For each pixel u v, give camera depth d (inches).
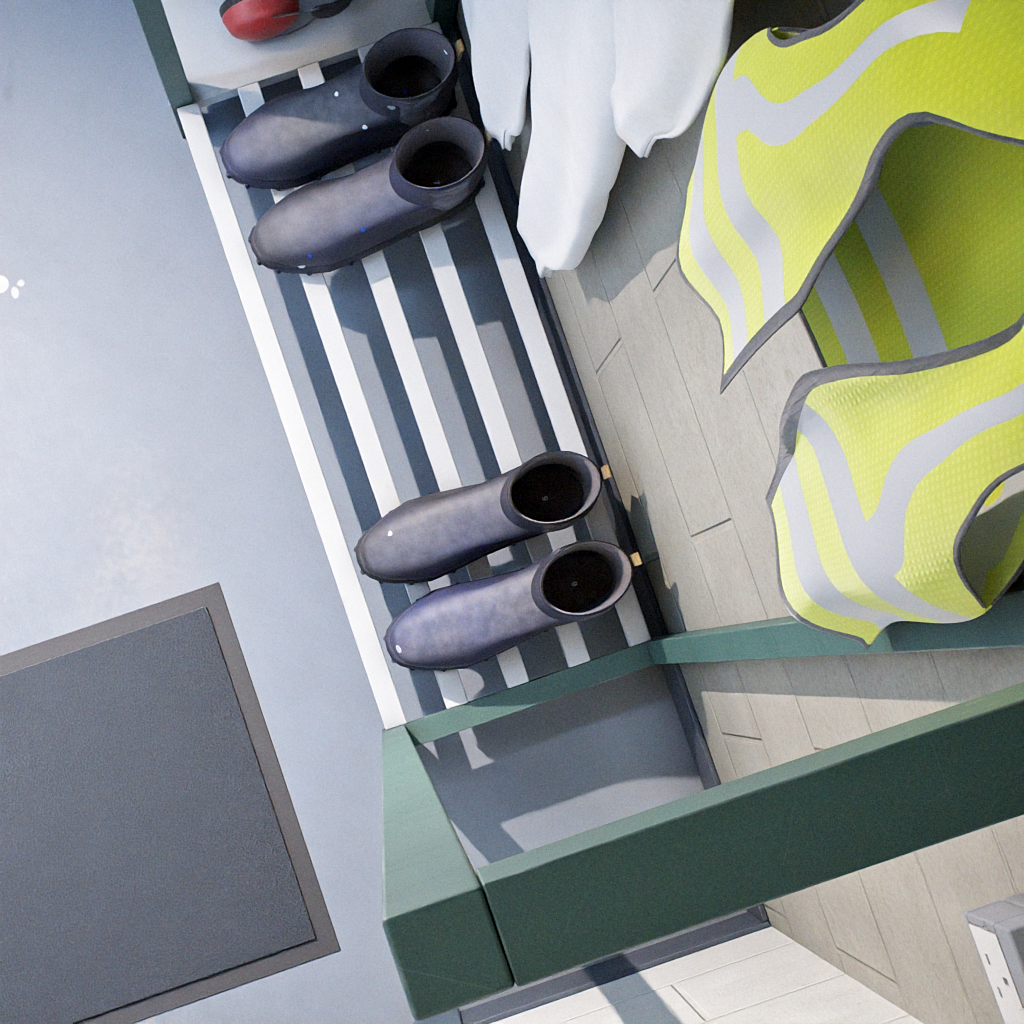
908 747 19.87
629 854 19.77
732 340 44.31
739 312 42.79
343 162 88.48
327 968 91.53
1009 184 31.46
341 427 93.39
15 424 93.27
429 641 84.88
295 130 85.94
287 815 91.96
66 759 91.87
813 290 44.98
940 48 26.83
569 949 19.69
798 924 80.74
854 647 50.43
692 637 74.90
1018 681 42.51
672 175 58.52
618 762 92.34
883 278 39.89
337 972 91.52
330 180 86.43
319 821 92.02
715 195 40.57
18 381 93.42
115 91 94.48
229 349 93.62
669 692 92.60
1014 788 19.85
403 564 85.21
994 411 28.88
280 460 93.25
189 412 93.38
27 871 91.48
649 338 70.29
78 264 93.86
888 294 39.96
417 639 85.03
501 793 92.19
